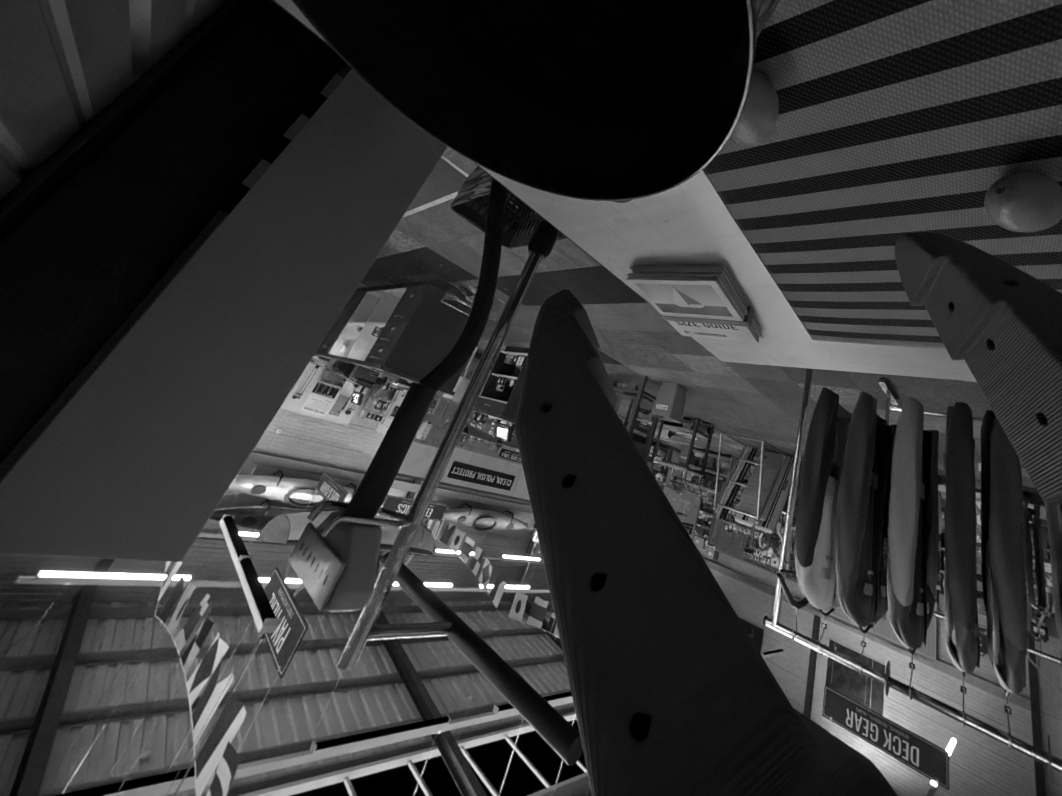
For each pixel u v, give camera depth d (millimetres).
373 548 448
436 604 581
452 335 3973
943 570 9254
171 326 743
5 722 5401
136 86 563
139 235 608
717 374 4086
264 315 838
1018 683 1017
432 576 12344
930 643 11355
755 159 252
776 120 203
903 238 69
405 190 1048
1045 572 4273
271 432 9786
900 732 5607
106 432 685
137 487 707
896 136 211
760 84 189
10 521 616
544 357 58
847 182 247
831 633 12833
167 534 730
